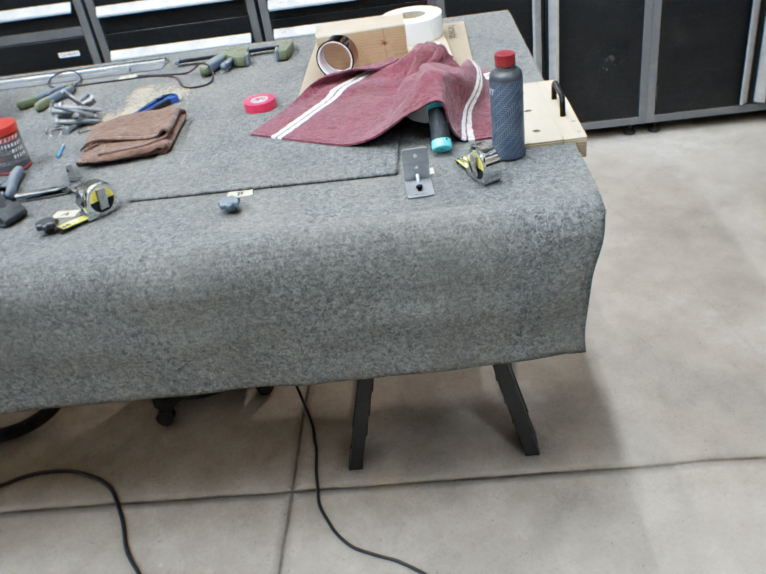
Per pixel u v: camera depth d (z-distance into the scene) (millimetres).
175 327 1249
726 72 3010
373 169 1347
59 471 1971
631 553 1562
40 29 2977
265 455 1930
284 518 1755
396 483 1798
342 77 1725
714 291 2246
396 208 1226
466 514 1697
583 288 1217
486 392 2016
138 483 1908
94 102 1778
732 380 1934
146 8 2896
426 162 1279
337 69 1788
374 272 1196
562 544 1601
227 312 1232
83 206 1314
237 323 1246
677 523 1607
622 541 1588
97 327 1246
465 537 1647
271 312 1236
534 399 1970
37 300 1222
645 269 2384
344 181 1334
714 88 3047
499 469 1792
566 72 3025
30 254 1261
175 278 1200
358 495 1783
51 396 1346
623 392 1949
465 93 1442
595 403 1930
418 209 1214
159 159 1516
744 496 1641
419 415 1977
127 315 1231
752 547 1537
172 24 2970
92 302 1219
